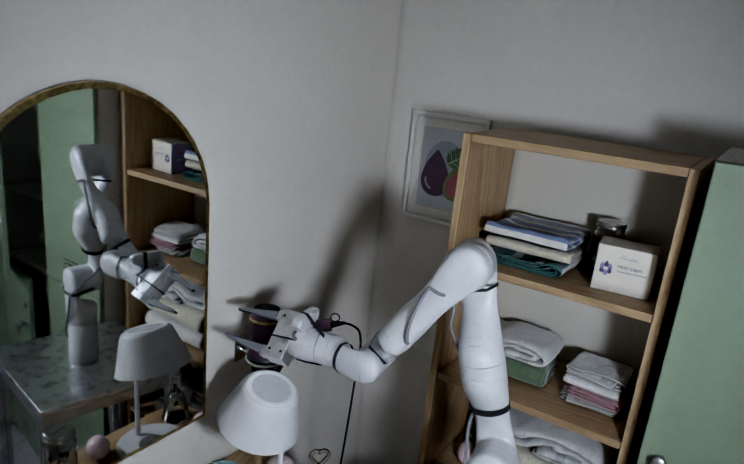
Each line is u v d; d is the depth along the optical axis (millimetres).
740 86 1447
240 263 1555
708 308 1168
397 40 1912
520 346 1633
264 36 1436
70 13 1047
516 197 1767
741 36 1428
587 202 1659
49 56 1035
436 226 1971
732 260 1131
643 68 1554
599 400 1505
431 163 1925
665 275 1284
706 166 1297
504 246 1569
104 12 1097
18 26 983
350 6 1677
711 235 1142
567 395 1562
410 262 2052
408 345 1238
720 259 1141
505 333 1675
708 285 1161
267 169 1555
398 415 2204
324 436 2123
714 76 1472
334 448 2205
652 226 1579
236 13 1350
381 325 2169
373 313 2179
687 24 1483
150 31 1183
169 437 1491
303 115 1622
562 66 1662
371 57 1817
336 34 1656
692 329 1191
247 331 1642
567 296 1413
